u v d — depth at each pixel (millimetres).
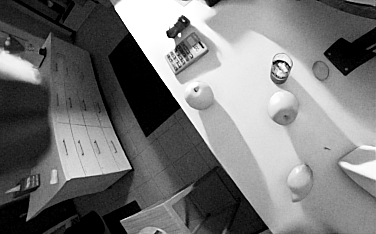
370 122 295
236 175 430
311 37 383
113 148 1555
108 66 2140
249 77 455
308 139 363
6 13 2111
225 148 454
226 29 505
